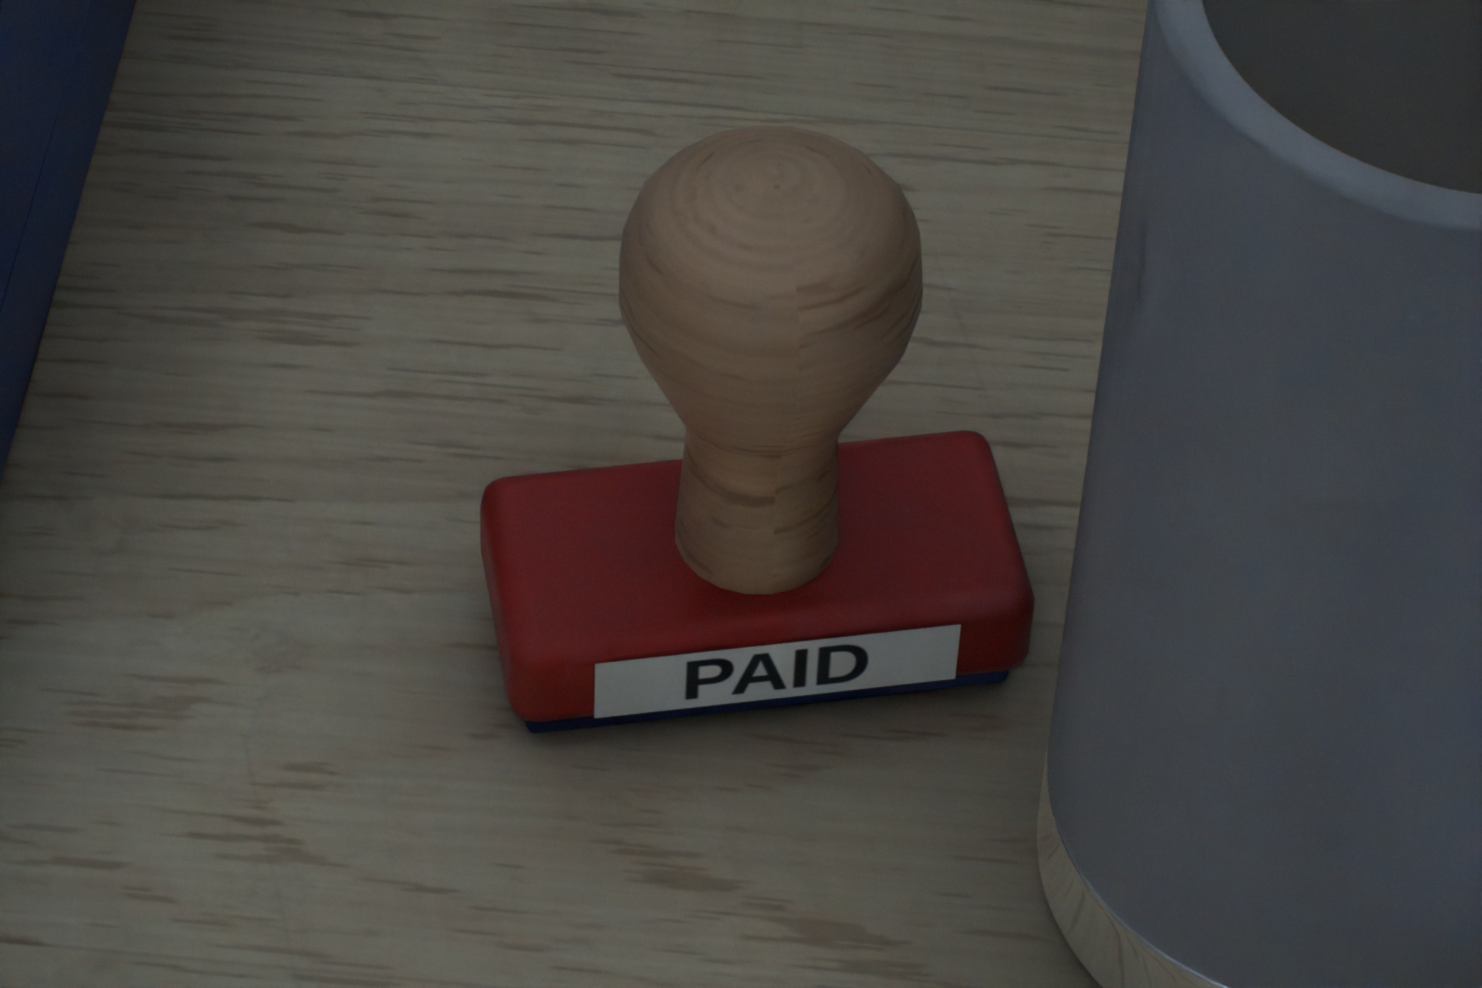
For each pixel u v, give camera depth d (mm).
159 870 465
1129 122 550
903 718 482
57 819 469
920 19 562
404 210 535
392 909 462
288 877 465
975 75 555
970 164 544
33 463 505
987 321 525
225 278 526
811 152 445
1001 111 551
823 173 442
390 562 496
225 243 530
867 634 472
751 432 449
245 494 502
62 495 501
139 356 517
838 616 472
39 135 504
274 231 532
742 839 470
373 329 521
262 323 521
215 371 516
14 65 487
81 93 527
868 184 444
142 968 456
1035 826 473
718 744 479
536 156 543
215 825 469
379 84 551
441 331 521
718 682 474
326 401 513
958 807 474
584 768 476
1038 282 530
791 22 561
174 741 477
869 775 477
